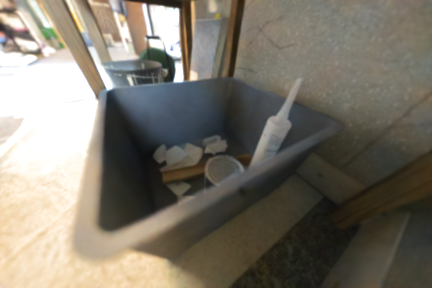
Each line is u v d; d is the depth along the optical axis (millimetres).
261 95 382
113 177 160
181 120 462
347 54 277
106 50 598
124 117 361
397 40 223
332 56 298
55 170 401
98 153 152
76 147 480
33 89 879
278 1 358
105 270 242
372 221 307
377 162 286
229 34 443
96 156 149
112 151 190
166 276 241
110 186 143
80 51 286
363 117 284
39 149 464
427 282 148
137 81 557
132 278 236
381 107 259
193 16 738
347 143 320
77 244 88
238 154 496
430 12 194
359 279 197
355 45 264
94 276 236
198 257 264
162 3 633
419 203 253
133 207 188
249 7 435
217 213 197
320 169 378
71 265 243
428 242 187
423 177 195
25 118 608
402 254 200
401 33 218
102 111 229
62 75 1156
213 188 126
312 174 403
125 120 365
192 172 379
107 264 249
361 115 286
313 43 320
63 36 263
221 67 656
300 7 321
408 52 218
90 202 110
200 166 398
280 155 167
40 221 296
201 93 443
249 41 473
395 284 171
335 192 362
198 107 468
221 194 122
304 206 358
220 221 256
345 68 286
